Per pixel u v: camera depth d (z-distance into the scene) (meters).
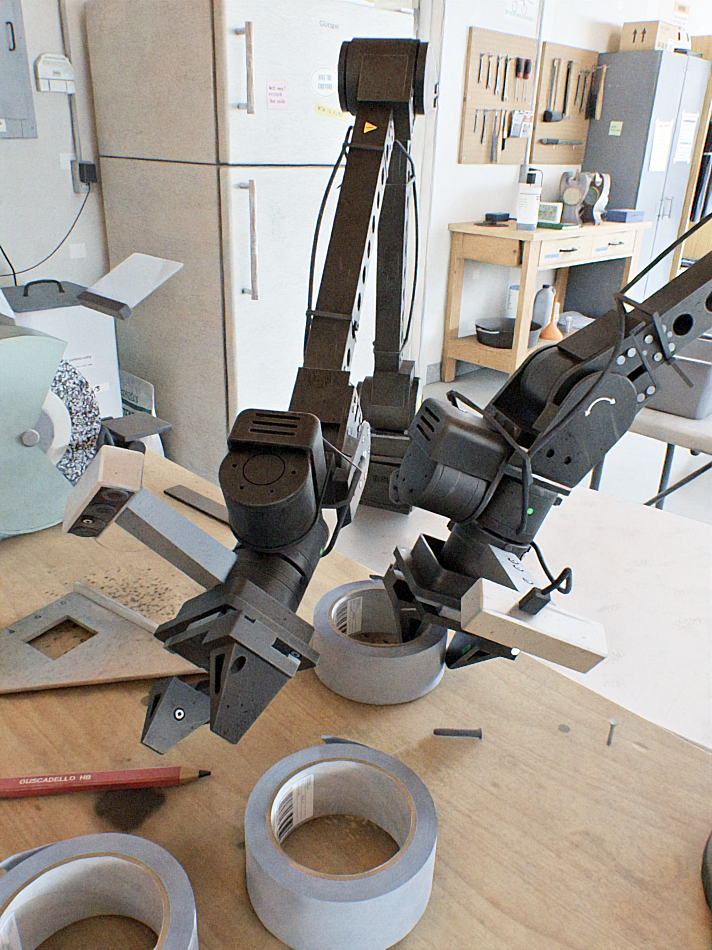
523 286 3.916
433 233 4.031
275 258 2.355
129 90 2.386
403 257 0.878
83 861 0.399
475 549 0.553
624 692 0.708
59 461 0.704
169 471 0.972
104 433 0.503
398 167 0.829
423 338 4.247
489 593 0.451
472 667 0.627
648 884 0.447
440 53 3.680
